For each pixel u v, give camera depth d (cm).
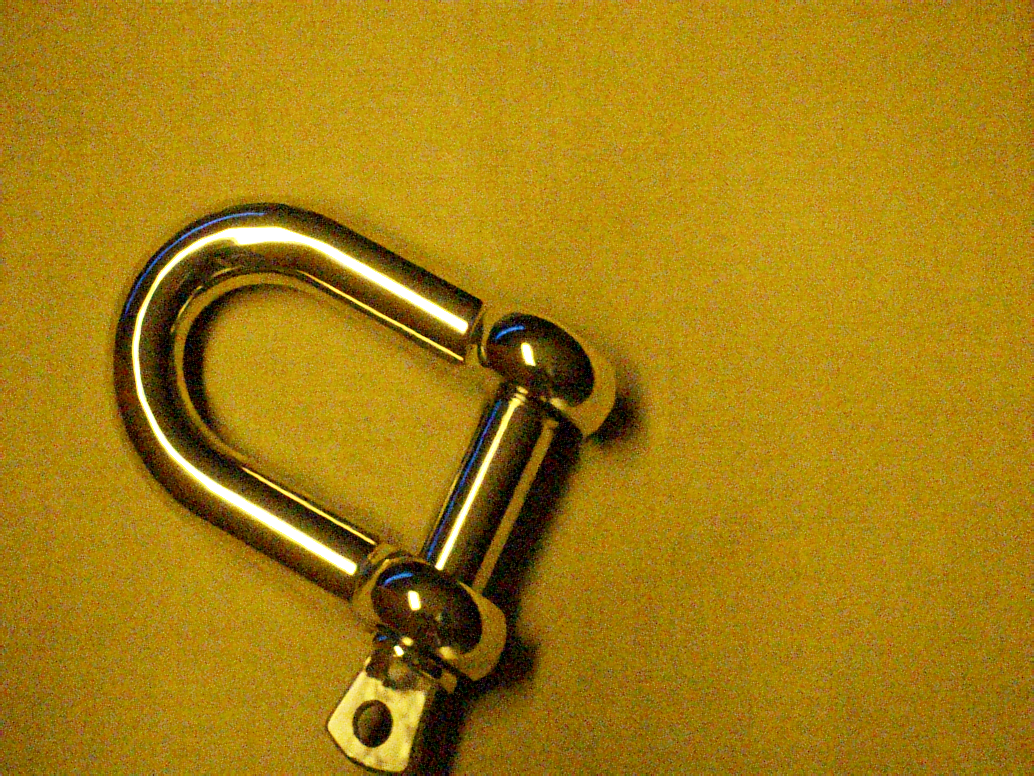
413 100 25.7
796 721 24.5
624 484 24.9
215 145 25.6
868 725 24.5
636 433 25.0
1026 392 25.0
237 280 24.8
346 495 25.0
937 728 24.5
